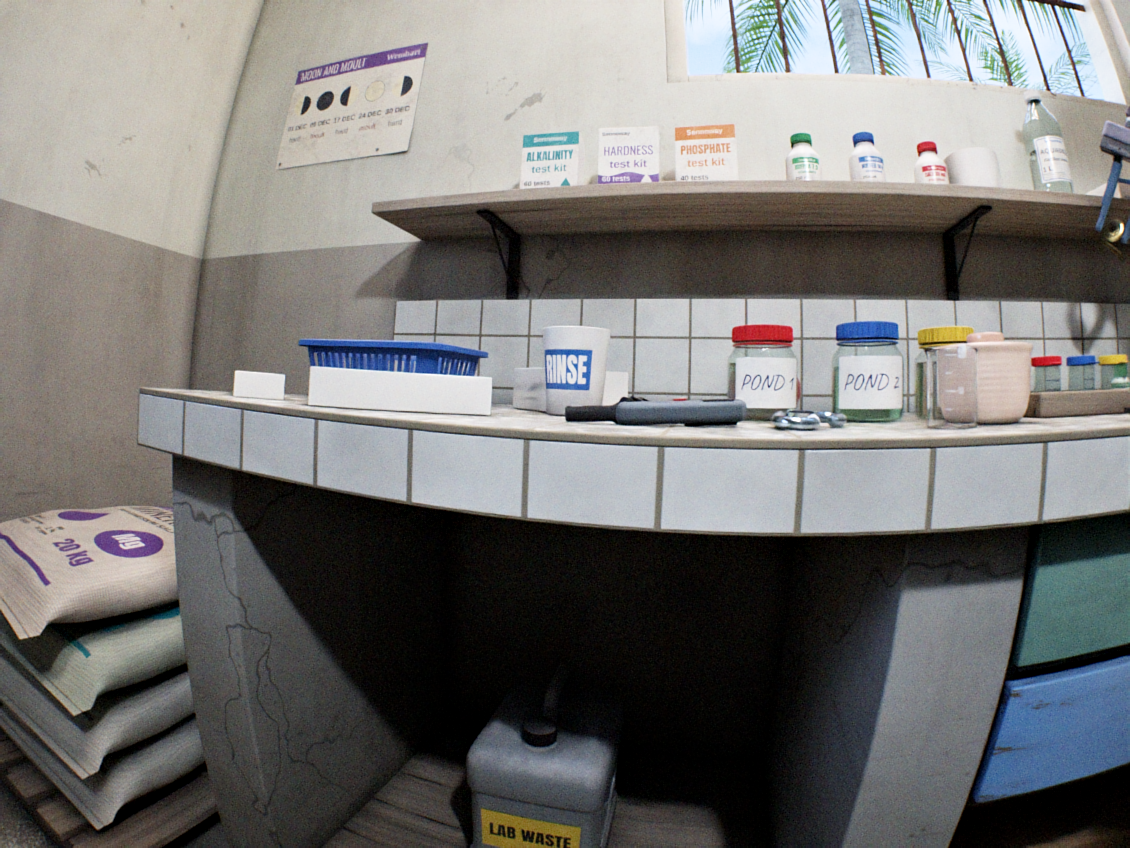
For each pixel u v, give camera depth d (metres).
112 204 1.022
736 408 0.485
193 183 1.272
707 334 0.958
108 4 0.902
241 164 1.328
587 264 1.040
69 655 0.515
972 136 0.877
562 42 1.122
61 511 0.756
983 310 0.831
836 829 0.347
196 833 0.568
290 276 1.222
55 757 0.482
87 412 0.960
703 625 0.896
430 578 0.960
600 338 0.656
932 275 0.874
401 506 0.877
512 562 1.000
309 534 0.646
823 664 0.550
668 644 0.906
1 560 0.547
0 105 0.691
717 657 0.880
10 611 0.464
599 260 1.036
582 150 0.971
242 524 0.533
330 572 0.680
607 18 1.103
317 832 0.536
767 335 0.620
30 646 0.521
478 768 0.552
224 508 0.523
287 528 0.606
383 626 0.793
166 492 1.173
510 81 1.139
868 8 1.032
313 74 1.301
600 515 0.385
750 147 0.990
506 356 1.046
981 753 0.304
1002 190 0.678
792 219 0.885
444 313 1.091
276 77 1.344
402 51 1.229
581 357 0.644
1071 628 0.297
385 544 0.822
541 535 0.994
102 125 0.964
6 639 0.514
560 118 1.096
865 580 0.451
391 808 0.661
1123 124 0.774
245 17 1.369
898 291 0.888
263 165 1.302
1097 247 0.779
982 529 0.344
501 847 0.530
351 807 0.624
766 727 0.832
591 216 0.938
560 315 1.030
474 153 1.135
